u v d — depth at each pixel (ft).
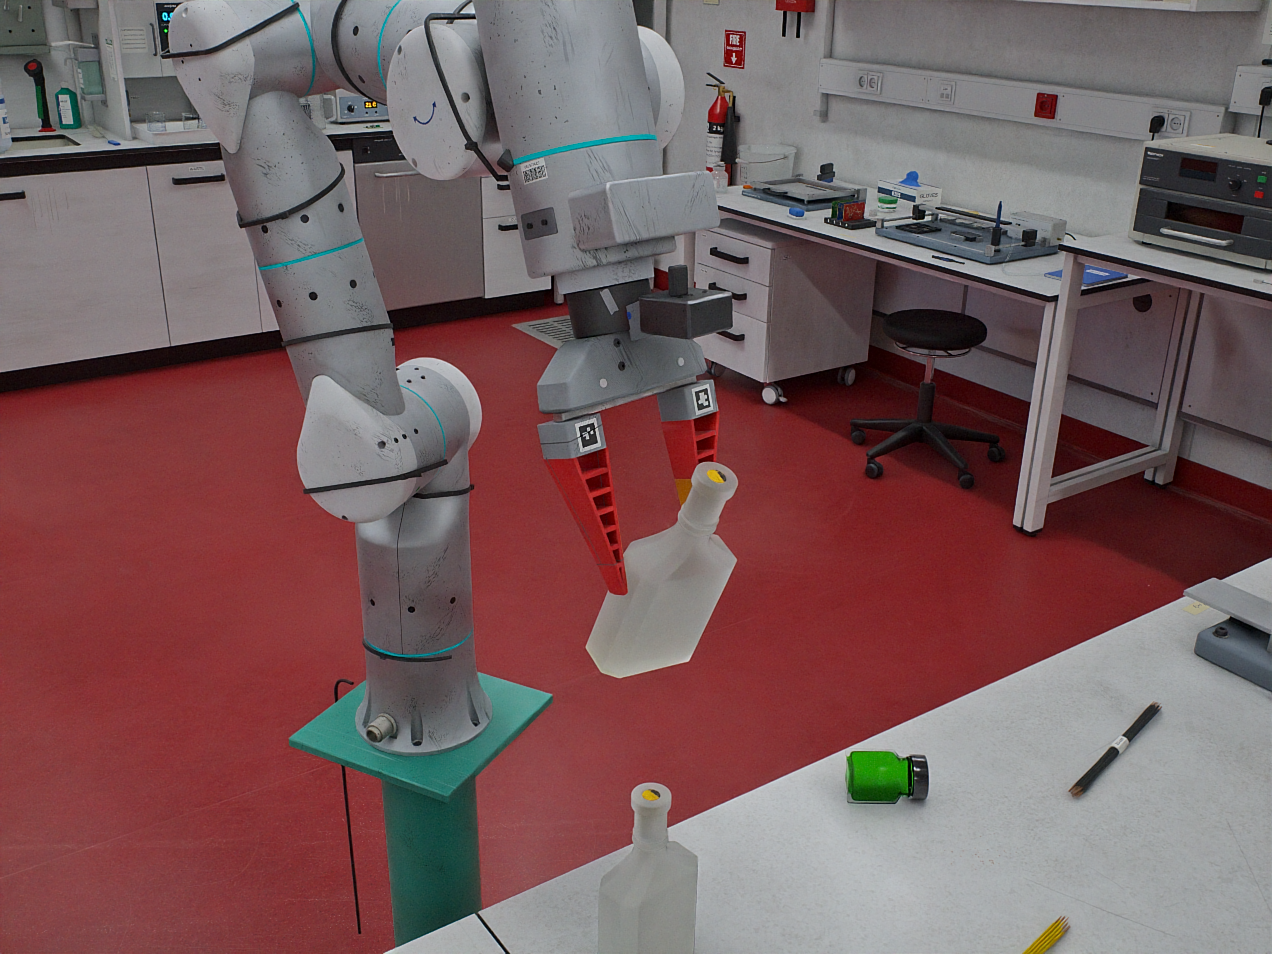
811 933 3.192
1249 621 4.415
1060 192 13.925
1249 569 5.159
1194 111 12.142
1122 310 13.306
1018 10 13.863
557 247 2.465
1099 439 14.190
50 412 14.926
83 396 15.472
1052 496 12.173
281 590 10.924
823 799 3.702
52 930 7.100
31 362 15.411
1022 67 13.984
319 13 3.398
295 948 7.021
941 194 15.374
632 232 2.374
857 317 15.969
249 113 3.591
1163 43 12.514
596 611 10.690
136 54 16.524
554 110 2.403
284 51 3.557
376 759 4.503
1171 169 10.603
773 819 3.613
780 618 10.638
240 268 16.533
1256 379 12.205
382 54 3.230
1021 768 3.861
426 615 4.373
